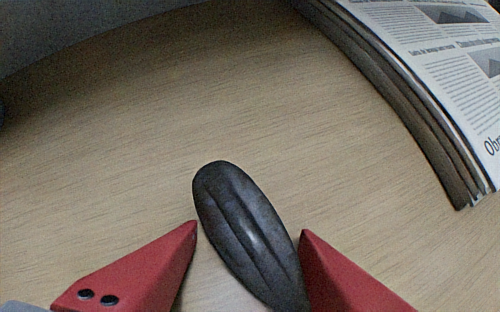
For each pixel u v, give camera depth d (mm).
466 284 99
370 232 130
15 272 156
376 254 124
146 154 176
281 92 181
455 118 106
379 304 53
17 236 167
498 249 98
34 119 213
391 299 54
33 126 209
